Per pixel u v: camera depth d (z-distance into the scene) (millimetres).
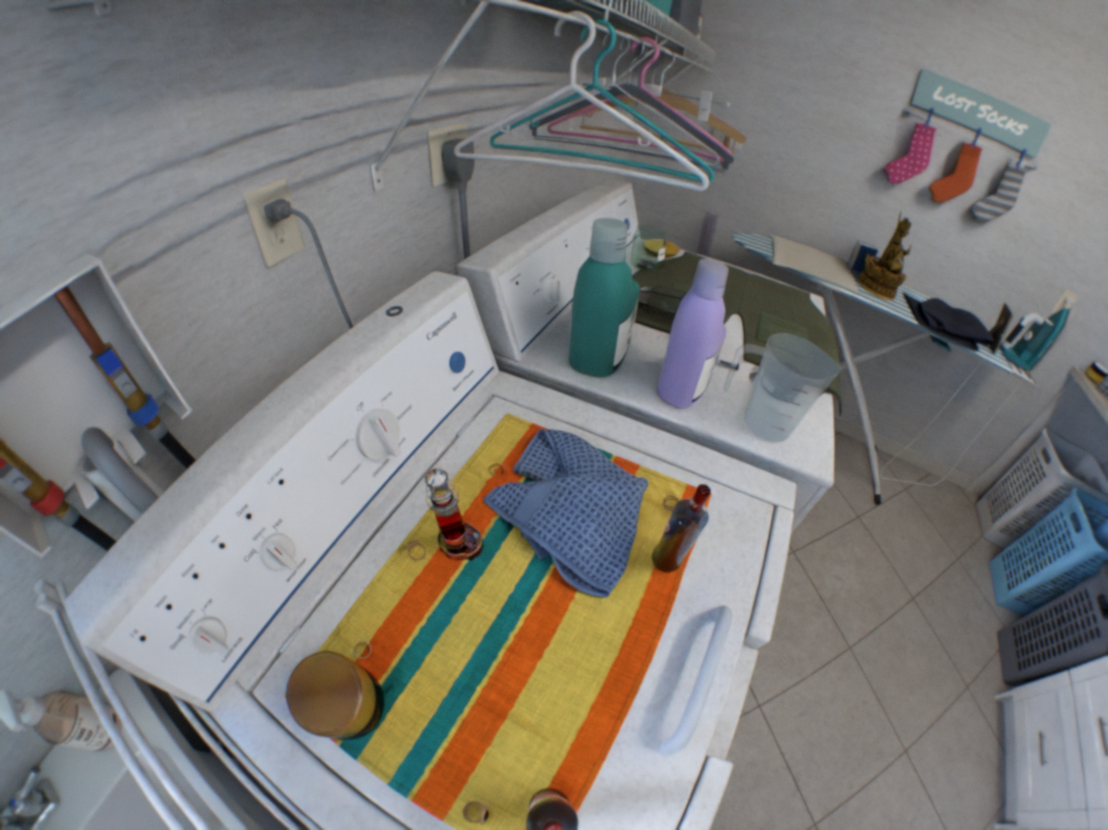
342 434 483
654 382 735
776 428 616
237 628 370
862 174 1154
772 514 565
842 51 900
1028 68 588
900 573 1370
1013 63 608
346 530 505
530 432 646
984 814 679
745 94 1179
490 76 689
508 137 842
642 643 433
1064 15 426
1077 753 521
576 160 1183
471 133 732
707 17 1031
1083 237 759
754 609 460
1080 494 939
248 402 538
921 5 661
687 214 1643
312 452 448
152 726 337
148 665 275
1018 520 1262
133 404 326
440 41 539
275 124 391
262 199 427
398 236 697
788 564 1440
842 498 1646
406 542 513
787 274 1592
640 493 530
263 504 397
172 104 269
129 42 198
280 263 502
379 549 504
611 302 620
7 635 236
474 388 693
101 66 189
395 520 535
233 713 338
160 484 427
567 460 577
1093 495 953
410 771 327
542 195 1096
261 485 393
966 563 1364
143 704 353
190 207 347
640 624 449
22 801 192
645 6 533
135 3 181
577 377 737
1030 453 1316
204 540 337
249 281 468
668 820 299
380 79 489
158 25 211
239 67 309
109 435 341
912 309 1137
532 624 448
